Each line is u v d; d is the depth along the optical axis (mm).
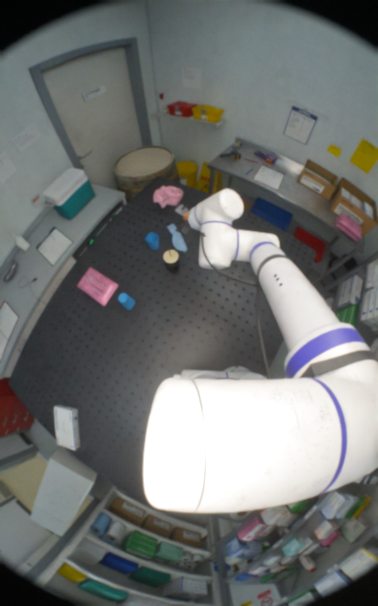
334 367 164
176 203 1203
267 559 310
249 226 1169
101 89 839
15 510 880
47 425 832
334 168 1174
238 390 145
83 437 829
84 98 808
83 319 1010
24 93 358
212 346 973
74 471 869
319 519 384
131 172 1386
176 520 1212
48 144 865
